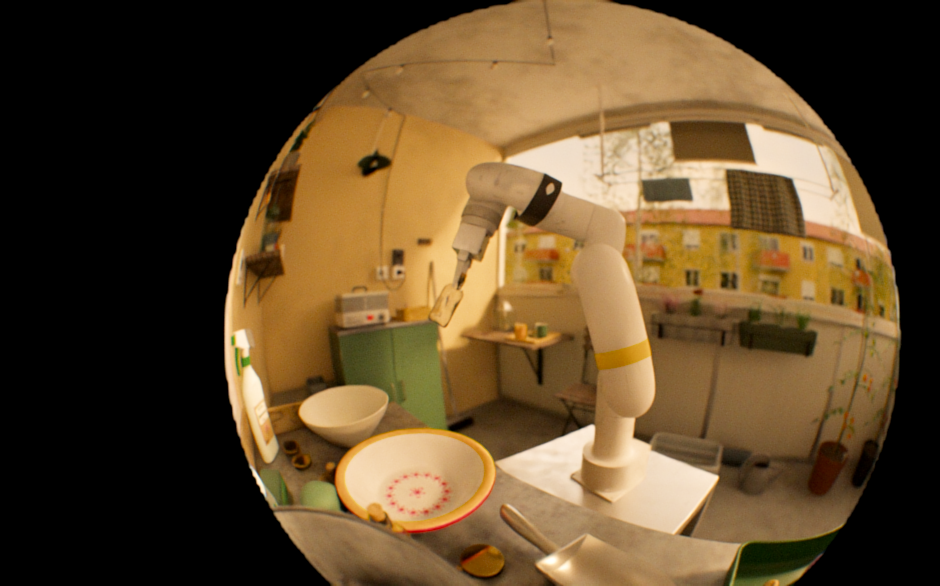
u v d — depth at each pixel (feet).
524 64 3.320
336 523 0.306
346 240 4.217
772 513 2.974
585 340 6.432
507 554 0.712
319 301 3.908
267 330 2.776
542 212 1.365
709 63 2.319
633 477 1.727
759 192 2.967
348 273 4.425
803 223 2.697
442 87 3.649
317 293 3.840
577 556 0.701
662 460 2.057
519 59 3.124
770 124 3.350
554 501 1.022
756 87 2.343
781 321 4.313
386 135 4.160
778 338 3.893
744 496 3.698
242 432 0.404
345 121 2.951
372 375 4.093
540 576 0.624
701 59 2.289
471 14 1.087
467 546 0.720
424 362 5.072
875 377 2.659
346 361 3.635
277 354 3.044
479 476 0.977
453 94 4.055
